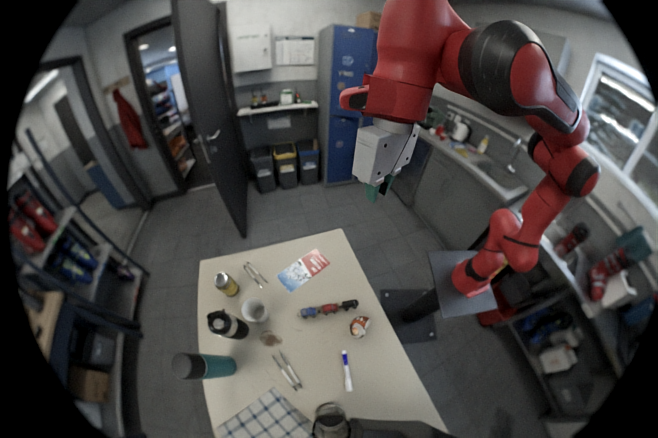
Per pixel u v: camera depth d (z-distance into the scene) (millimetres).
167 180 1740
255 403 302
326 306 536
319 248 762
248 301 489
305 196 2107
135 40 633
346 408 325
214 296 543
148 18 539
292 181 2135
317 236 808
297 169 2443
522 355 753
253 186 2186
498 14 695
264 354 430
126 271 857
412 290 1321
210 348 401
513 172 1127
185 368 202
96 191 1808
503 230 453
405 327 1096
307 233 1714
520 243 374
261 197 2043
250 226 1712
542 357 540
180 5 344
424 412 296
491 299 591
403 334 1057
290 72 1548
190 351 779
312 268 686
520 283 971
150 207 1683
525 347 670
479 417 493
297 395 346
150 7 475
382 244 1675
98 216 1409
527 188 1056
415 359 921
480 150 1393
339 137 1815
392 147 250
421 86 174
